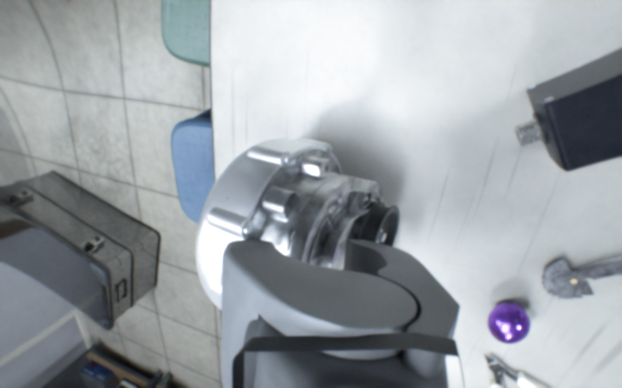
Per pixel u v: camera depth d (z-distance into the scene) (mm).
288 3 307
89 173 1645
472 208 327
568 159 211
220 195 252
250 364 142
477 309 369
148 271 1676
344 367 98
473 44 269
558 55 252
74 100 1481
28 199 1523
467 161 311
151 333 2053
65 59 1399
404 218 356
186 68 1214
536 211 306
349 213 279
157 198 1539
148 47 1231
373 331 99
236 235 236
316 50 317
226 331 155
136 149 1462
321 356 103
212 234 250
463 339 392
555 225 304
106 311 1462
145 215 1616
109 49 1297
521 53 259
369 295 119
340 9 294
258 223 245
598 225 291
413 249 367
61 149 1655
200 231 257
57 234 1394
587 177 278
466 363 405
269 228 247
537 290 336
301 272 134
